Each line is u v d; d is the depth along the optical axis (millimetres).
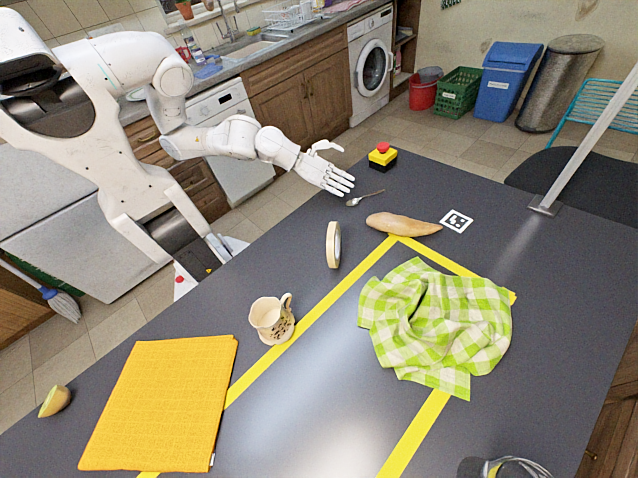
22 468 501
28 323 1639
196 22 1786
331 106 2260
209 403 505
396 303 579
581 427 410
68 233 1344
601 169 1143
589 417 416
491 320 527
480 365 469
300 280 663
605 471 680
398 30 2622
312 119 2185
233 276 707
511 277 579
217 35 1919
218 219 2089
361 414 465
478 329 475
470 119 2398
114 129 569
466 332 486
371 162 886
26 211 1197
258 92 1751
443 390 467
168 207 807
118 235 1511
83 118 532
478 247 640
